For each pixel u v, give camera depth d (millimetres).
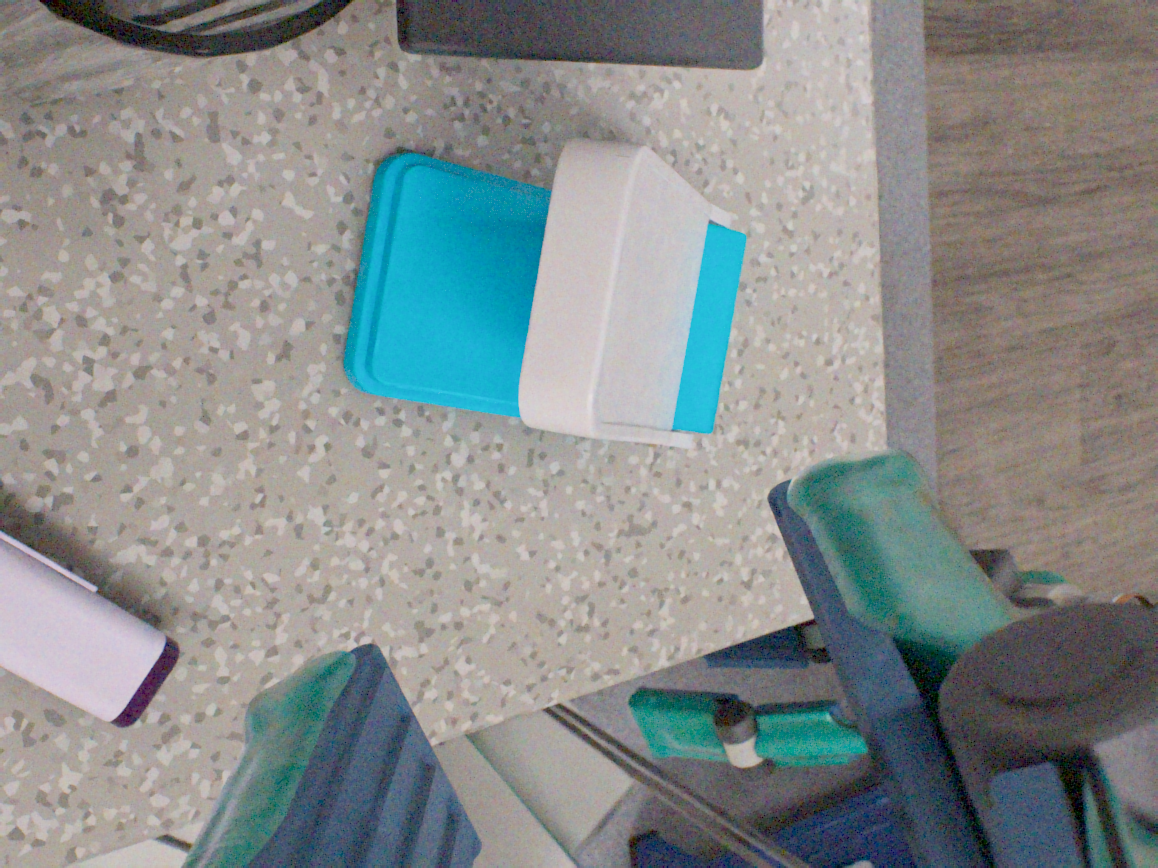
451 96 306
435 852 126
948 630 91
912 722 87
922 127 1664
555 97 321
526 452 328
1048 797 72
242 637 294
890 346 1679
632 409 267
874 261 384
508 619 331
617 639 350
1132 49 1867
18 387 263
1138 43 1873
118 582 278
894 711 86
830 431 383
